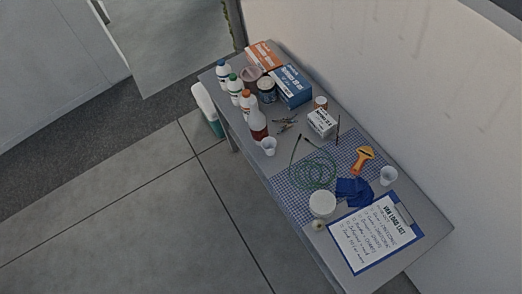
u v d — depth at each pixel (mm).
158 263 2043
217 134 2459
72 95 2968
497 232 844
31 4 2158
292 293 1792
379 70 1051
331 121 1348
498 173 750
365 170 1257
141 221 2240
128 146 2651
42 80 2677
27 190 2611
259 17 1795
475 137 779
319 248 1127
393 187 1194
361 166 1256
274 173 1332
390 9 840
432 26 732
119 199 2377
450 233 1105
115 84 3145
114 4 4161
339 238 1128
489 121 706
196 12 3581
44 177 2654
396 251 1058
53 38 2460
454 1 628
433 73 818
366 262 1060
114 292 1977
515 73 571
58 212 2416
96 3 3609
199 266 1986
